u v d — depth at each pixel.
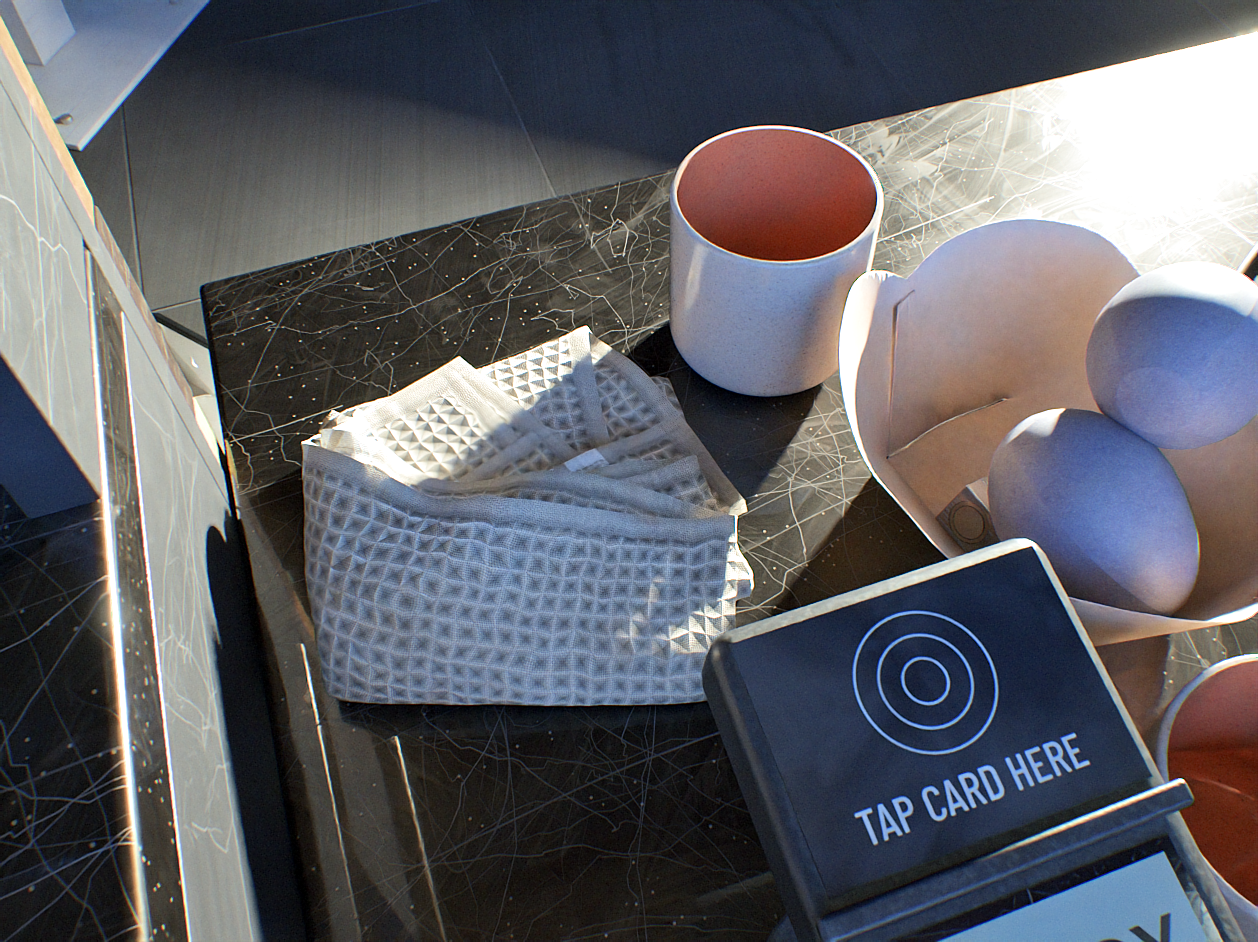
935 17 1.940
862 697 0.253
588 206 0.542
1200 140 0.564
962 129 0.572
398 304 0.507
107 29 1.949
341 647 0.374
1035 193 0.542
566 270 0.517
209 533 0.392
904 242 0.524
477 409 0.436
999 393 0.467
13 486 0.262
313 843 0.366
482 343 0.492
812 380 0.459
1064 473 0.357
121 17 1.969
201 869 0.267
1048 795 0.245
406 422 0.433
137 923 0.218
